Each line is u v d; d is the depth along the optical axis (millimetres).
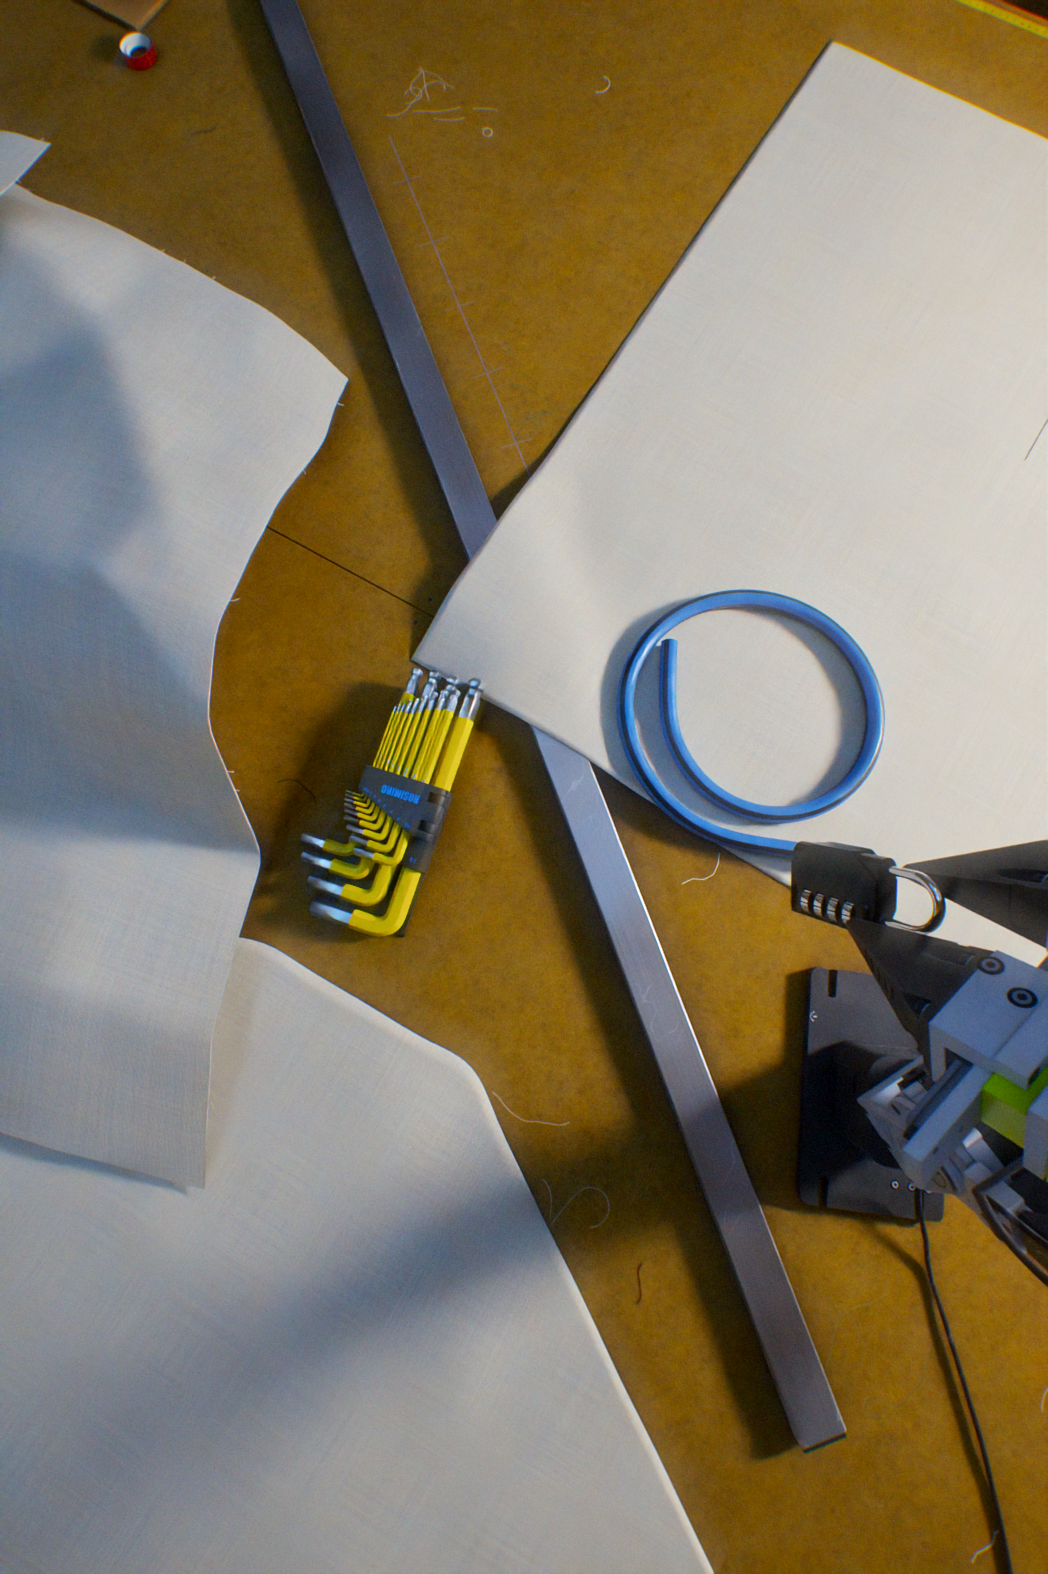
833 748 636
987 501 678
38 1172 576
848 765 633
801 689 646
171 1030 550
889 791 629
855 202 739
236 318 678
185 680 483
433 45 779
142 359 626
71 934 572
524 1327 555
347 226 717
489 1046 593
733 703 643
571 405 700
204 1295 559
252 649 656
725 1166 559
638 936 591
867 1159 567
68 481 575
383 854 605
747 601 646
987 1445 540
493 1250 564
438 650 647
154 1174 567
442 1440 541
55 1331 556
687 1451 541
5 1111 568
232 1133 581
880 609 659
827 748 636
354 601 664
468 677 638
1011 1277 561
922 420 694
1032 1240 365
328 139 736
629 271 727
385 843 597
